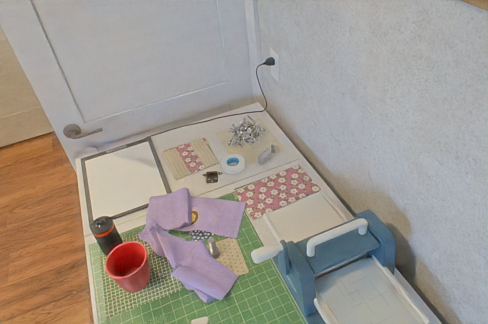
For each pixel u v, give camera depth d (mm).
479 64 658
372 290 917
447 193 829
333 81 1122
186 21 1519
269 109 1711
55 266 2251
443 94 753
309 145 1425
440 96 762
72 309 2040
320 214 1100
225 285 1017
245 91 1799
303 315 942
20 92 2958
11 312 2062
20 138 3166
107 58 1488
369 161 1077
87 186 1361
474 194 760
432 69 759
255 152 1418
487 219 749
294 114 1465
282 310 967
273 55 1464
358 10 915
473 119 705
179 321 972
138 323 979
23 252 2348
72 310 2036
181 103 1709
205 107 1768
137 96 1624
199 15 1524
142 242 1163
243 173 1343
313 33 1144
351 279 942
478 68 662
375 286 924
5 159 3038
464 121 726
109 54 1482
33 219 2540
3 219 2566
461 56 687
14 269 2263
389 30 838
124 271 1077
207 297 993
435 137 810
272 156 1393
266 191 1263
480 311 851
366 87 981
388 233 928
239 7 1555
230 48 1644
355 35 956
